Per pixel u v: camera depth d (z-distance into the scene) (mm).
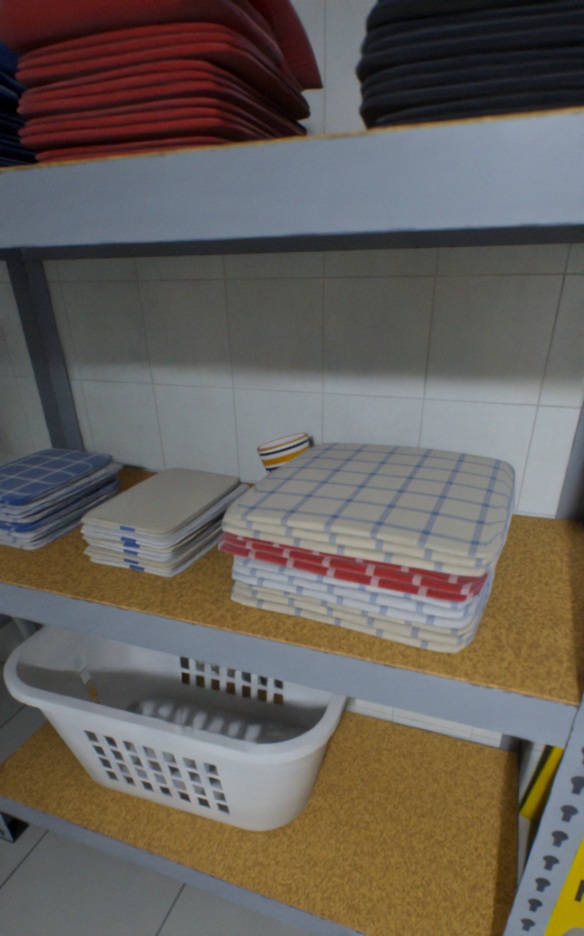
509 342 677
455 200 305
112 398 928
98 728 789
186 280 784
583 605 560
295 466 639
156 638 578
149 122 394
